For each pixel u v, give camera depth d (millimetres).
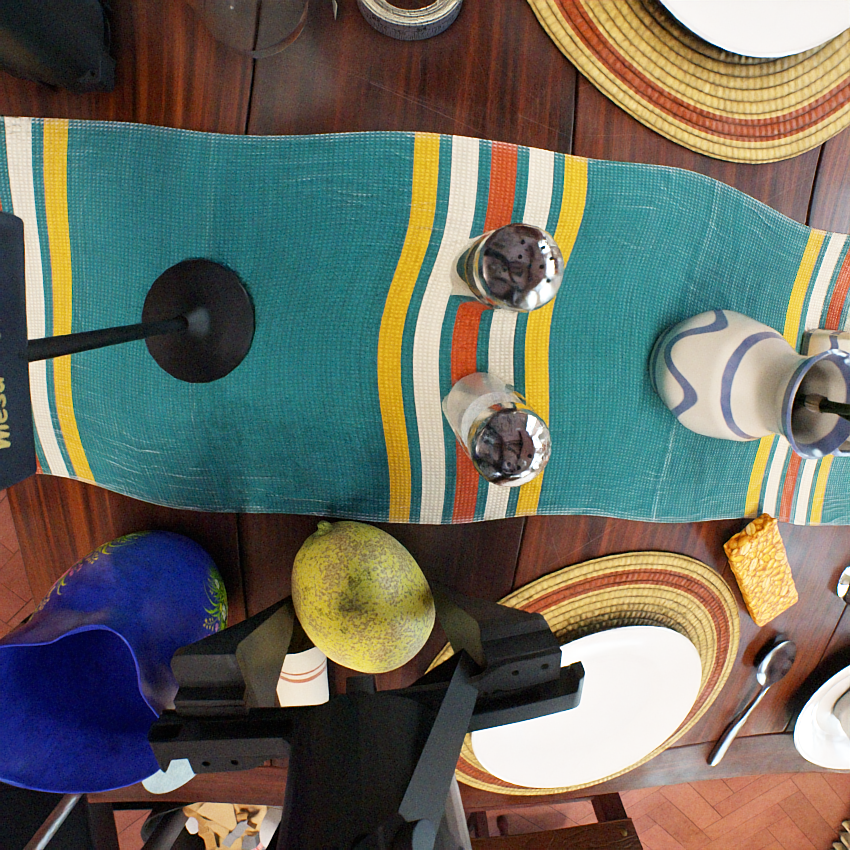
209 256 221
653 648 296
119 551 199
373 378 245
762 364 173
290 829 95
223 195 213
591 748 332
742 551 274
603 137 221
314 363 241
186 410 241
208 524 261
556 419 260
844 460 291
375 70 203
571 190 226
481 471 176
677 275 243
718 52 206
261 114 204
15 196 200
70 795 602
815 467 289
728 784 1604
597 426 263
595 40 201
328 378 243
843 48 211
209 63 194
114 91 192
